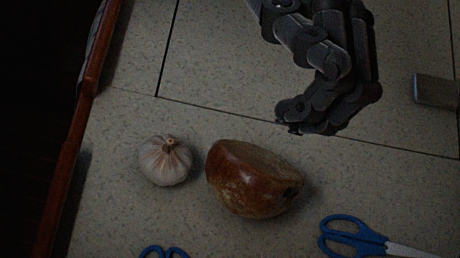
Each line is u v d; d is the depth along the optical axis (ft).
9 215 5.646
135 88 3.031
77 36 5.758
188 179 2.810
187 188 2.784
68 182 2.574
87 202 2.653
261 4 1.649
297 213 2.810
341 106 1.630
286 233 2.744
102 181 2.724
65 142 2.671
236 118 3.041
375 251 2.737
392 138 3.136
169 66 3.140
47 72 6.054
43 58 5.968
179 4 3.377
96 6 5.526
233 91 3.127
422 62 3.457
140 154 2.721
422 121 3.229
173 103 3.024
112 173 2.756
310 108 1.586
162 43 3.212
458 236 2.877
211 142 2.941
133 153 2.832
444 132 3.213
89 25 5.665
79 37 5.763
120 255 2.546
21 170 5.933
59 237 2.537
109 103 2.956
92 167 2.753
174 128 2.947
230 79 3.164
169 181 2.694
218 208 2.756
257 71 3.222
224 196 2.592
